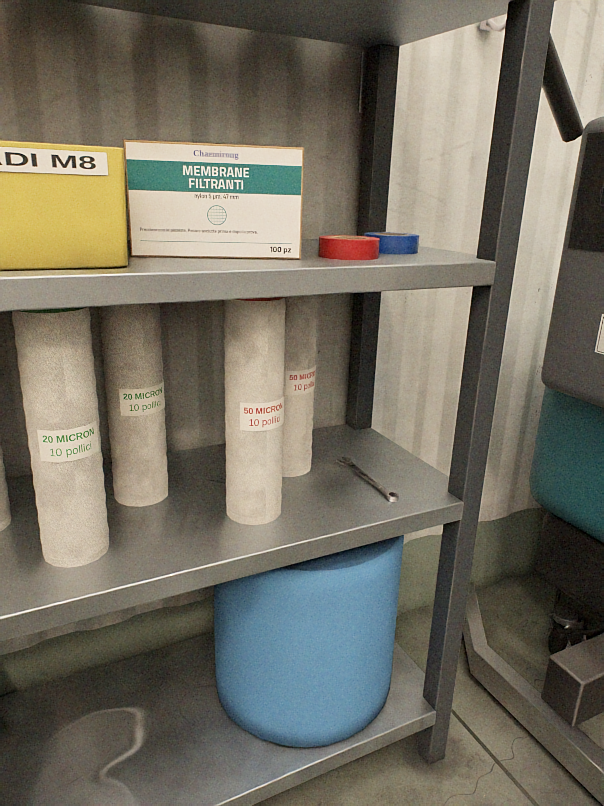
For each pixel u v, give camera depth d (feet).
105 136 2.286
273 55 2.445
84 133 2.233
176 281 1.615
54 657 2.870
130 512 2.240
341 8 2.029
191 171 1.816
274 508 2.203
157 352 2.152
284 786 2.443
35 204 1.488
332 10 2.055
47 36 2.092
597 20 3.132
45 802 2.297
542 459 3.273
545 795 2.744
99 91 2.232
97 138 2.272
